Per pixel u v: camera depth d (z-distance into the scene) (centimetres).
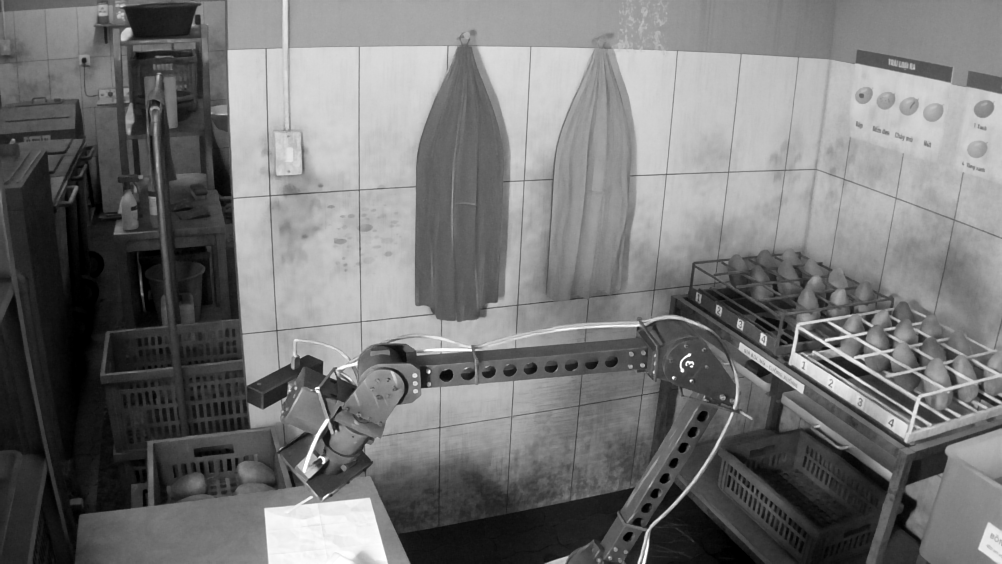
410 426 265.6
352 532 153.3
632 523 123.3
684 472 285.6
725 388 110.8
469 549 272.6
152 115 220.3
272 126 218.9
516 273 260.8
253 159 219.9
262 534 150.8
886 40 252.2
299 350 243.2
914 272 251.9
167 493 219.6
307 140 223.6
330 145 226.4
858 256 275.4
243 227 225.1
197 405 263.8
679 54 255.7
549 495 296.4
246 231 225.8
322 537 151.2
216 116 577.2
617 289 268.4
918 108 243.0
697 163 271.6
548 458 290.3
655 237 275.3
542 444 287.2
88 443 317.5
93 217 612.8
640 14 246.5
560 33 239.5
